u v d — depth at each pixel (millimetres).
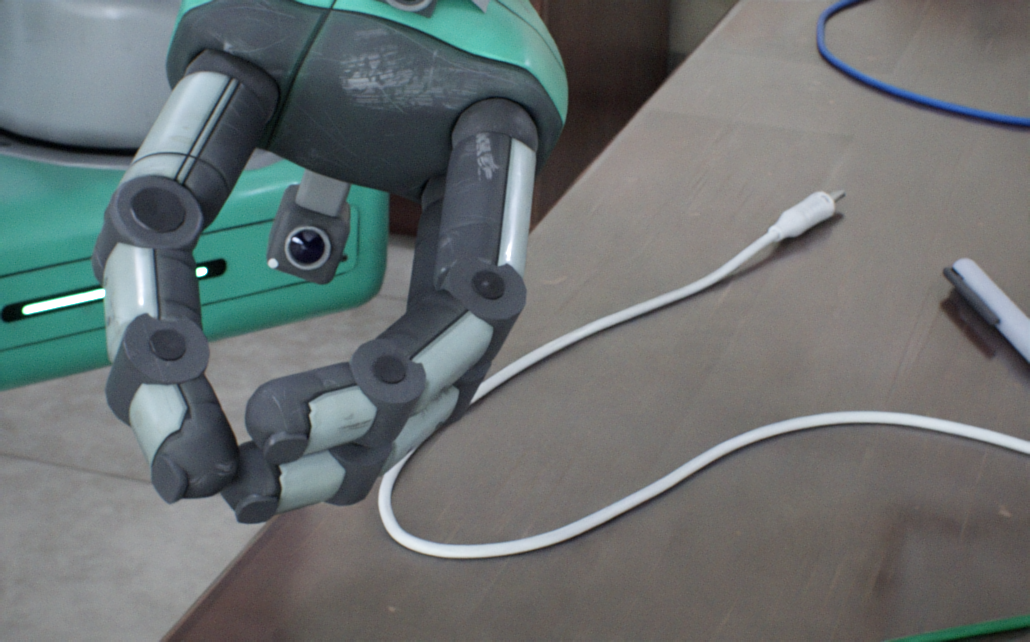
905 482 726
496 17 579
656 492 710
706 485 719
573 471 724
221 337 1059
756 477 725
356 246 1078
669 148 997
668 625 643
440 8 572
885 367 803
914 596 662
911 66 1120
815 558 680
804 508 708
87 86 1024
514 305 537
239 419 2870
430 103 570
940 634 638
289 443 503
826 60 1122
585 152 3536
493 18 578
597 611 649
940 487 724
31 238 982
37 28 1020
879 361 808
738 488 718
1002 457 744
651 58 3845
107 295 528
